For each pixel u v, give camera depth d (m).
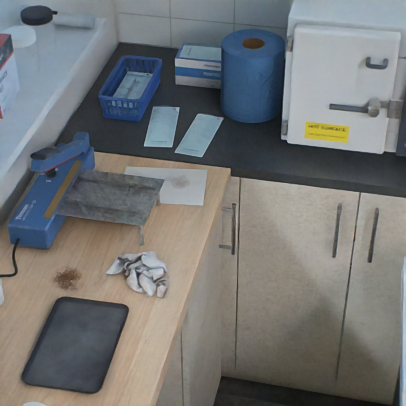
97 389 1.654
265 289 2.505
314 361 2.637
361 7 2.126
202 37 2.719
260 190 2.295
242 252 2.439
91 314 1.827
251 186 2.293
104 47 2.685
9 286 1.901
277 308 2.539
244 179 2.285
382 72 2.081
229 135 2.362
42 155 1.876
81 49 1.907
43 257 1.975
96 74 2.643
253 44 2.386
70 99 2.446
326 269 2.408
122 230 2.047
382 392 2.651
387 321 2.473
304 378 2.692
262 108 2.382
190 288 1.898
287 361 2.664
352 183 2.192
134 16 2.728
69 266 1.950
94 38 1.961
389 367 2.581
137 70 2.648
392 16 2.085
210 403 2.581
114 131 2.383
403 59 2.093
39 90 1.771
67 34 1.964
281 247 2.396
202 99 2.511
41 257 1.975
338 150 2.300
